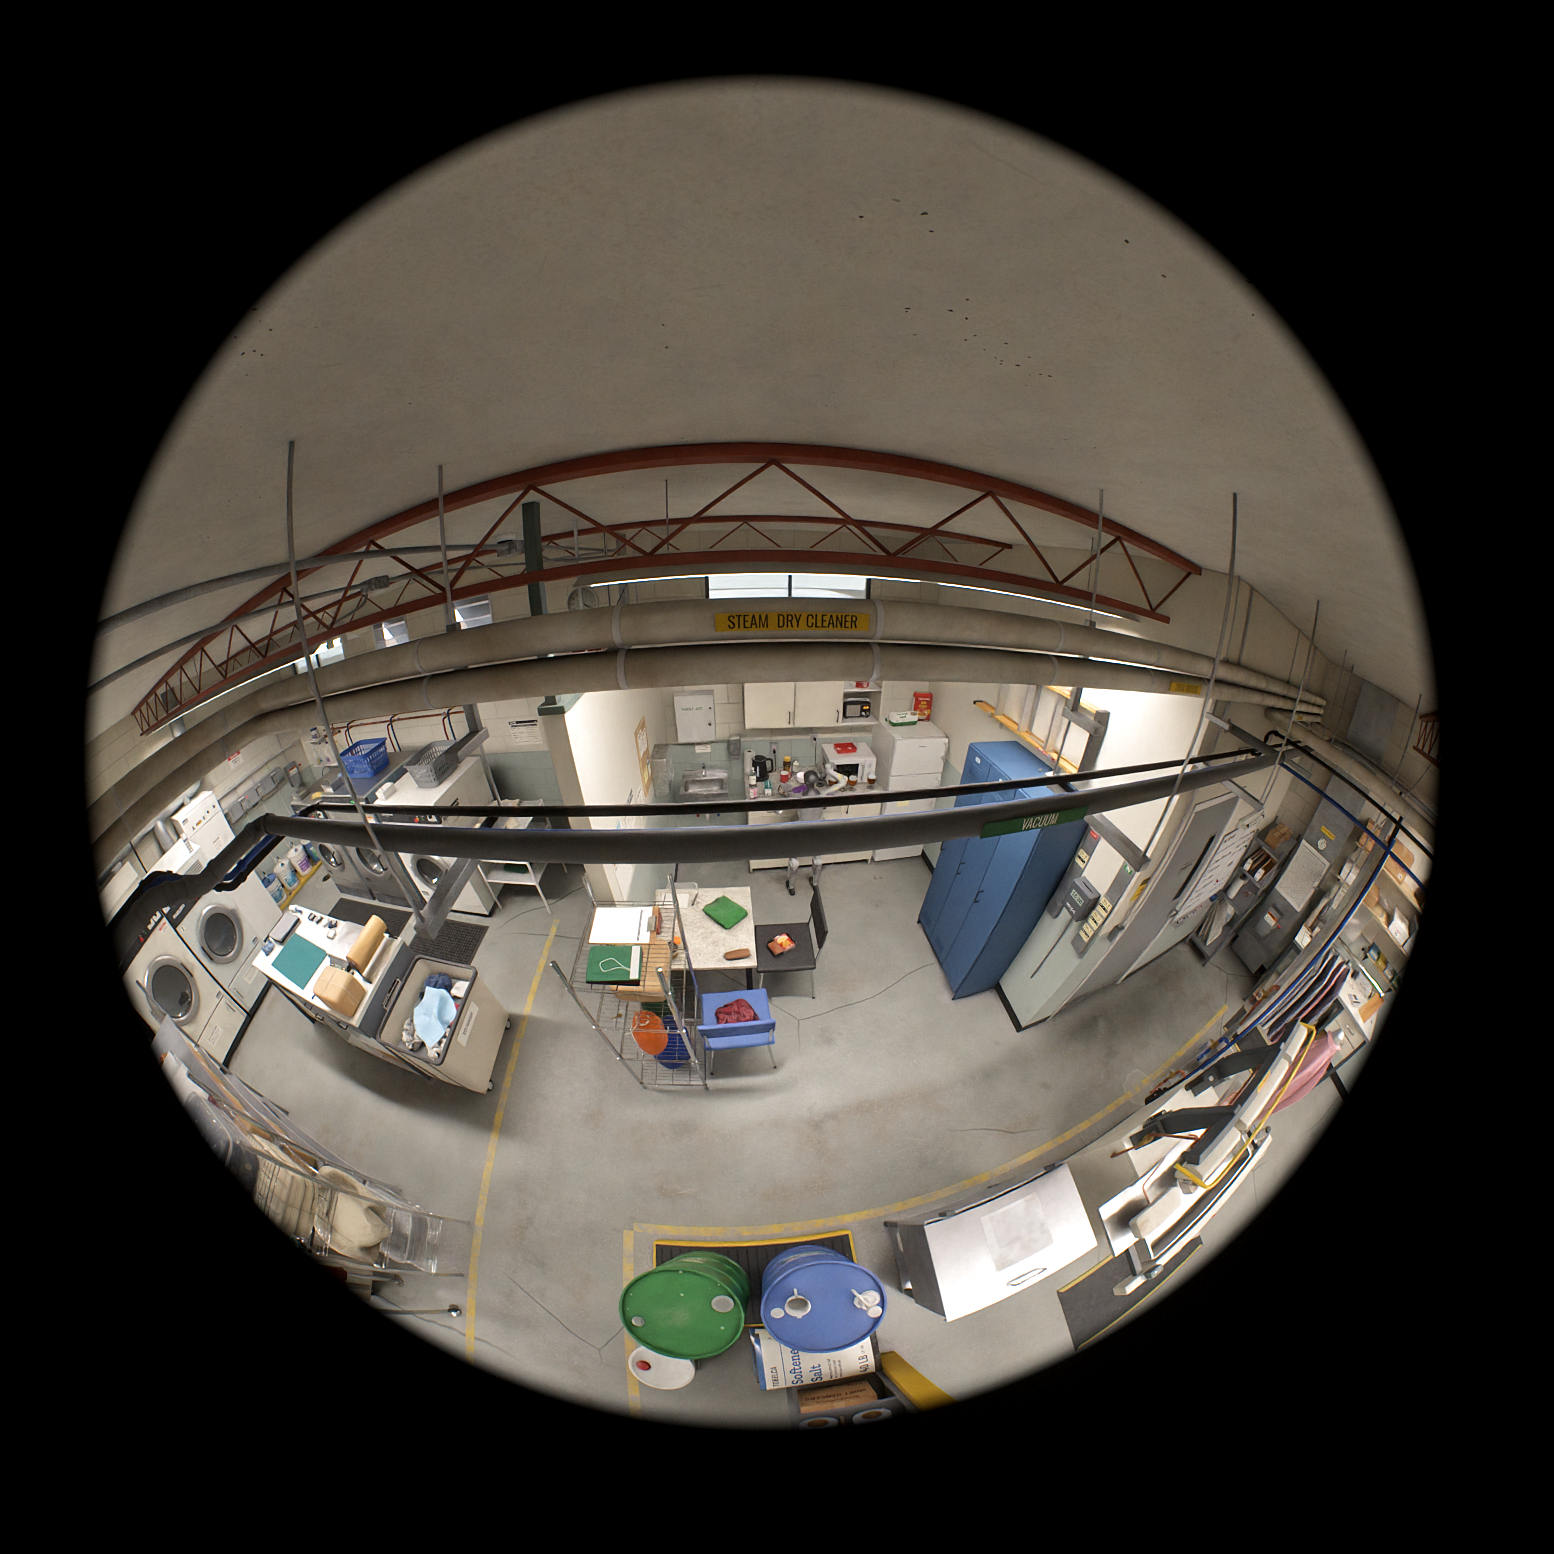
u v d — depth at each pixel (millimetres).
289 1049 1085
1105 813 1666
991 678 720
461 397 292
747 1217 1203
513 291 140
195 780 313
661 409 515
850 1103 1891
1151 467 370
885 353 319
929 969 2827
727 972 2914
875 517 1985
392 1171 801
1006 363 270
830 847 543
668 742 3885
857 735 4030
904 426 574
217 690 751
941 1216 756
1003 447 565
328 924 1683
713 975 2884
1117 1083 1458
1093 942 1632
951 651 701
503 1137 1410
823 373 396
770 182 70
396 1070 1526
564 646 628
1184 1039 1465
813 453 762
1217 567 750
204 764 349
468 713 731
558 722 1417
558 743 1456
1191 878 1635
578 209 71
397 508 630
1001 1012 2336
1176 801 1182
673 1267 595
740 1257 905
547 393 368
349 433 225
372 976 1505
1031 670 714
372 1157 803
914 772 3578
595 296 186
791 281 194
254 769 2320
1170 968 2132
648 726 3013
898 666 691
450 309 126
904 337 273
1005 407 391
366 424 232
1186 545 712
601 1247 900
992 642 692
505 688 640
